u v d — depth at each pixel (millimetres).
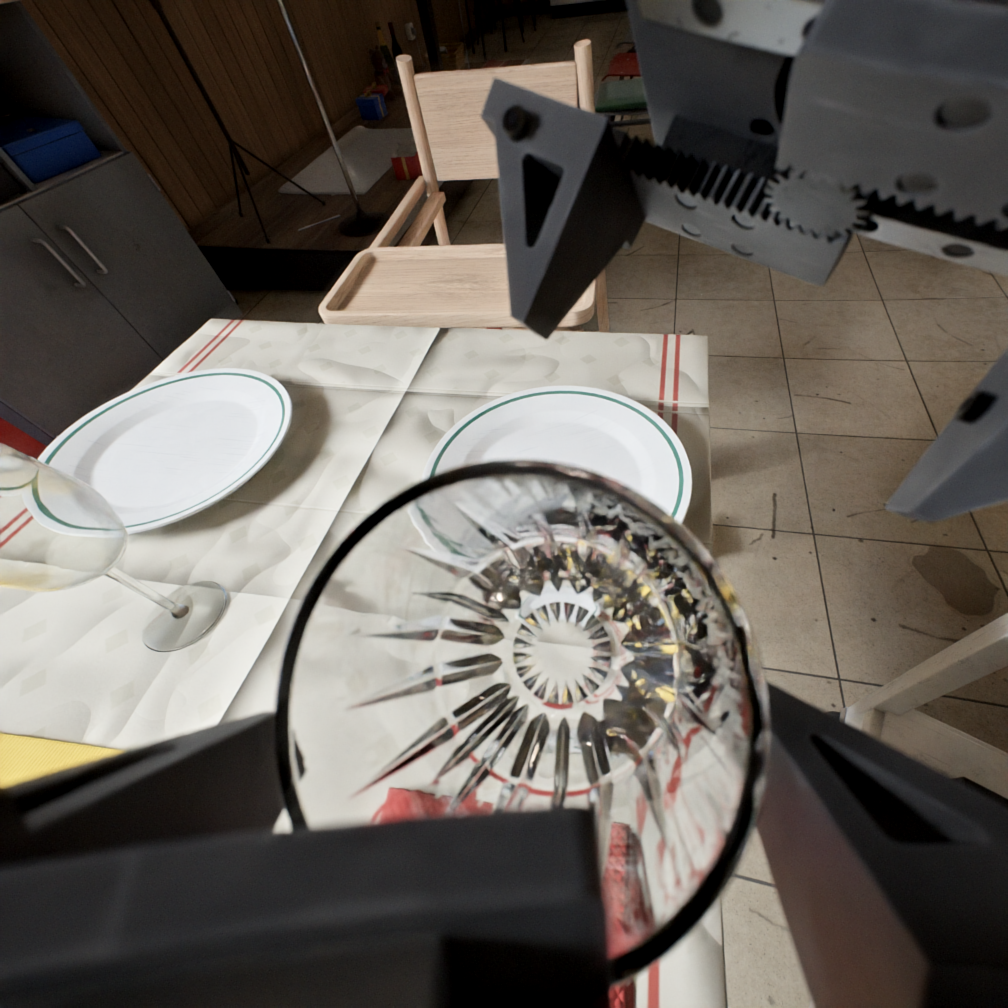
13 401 1405
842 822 63
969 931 52
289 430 575
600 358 610
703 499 461
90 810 55
